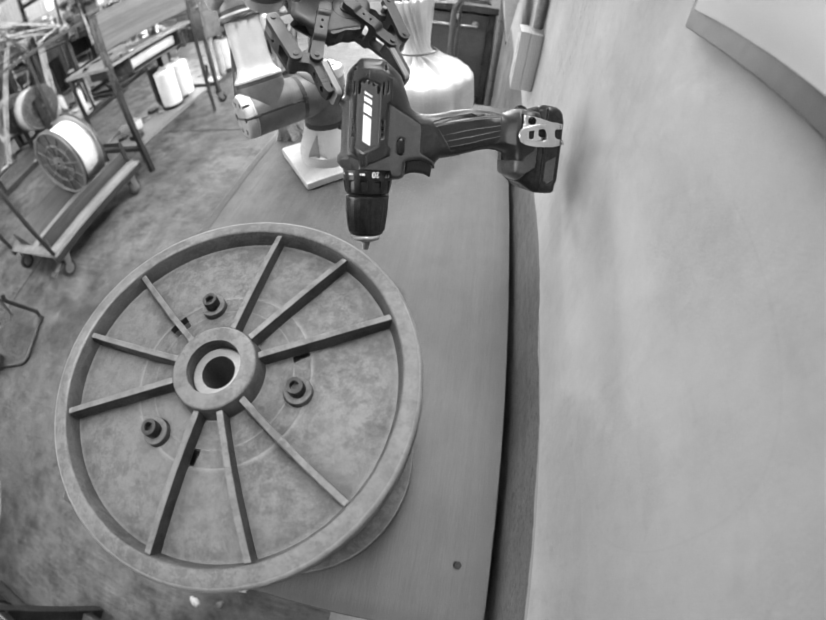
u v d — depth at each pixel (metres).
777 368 0.094
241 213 0.689
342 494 0.205
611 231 0.255
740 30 0.094
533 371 0.419
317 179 0.726
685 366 0.150
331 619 0.900
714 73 0.130
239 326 0.270
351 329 0.268
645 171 0.207
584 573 0.192
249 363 0.245
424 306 0.580
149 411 0.232
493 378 0.516
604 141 0.279
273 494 0.211
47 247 1.359
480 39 1.936
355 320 0.287
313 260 0.320
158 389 0.234
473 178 0.780
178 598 0.869
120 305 0.276
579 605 0.184
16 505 0.897
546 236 0.448
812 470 0.069
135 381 0.244
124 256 1.663
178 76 2.154
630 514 0.166
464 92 0.775
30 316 1.410
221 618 0.858
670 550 0.125
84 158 1.530
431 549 0.387
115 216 1.847
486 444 0.463
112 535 0.168
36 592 0.729
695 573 0.105
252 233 0.319
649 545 0.141
